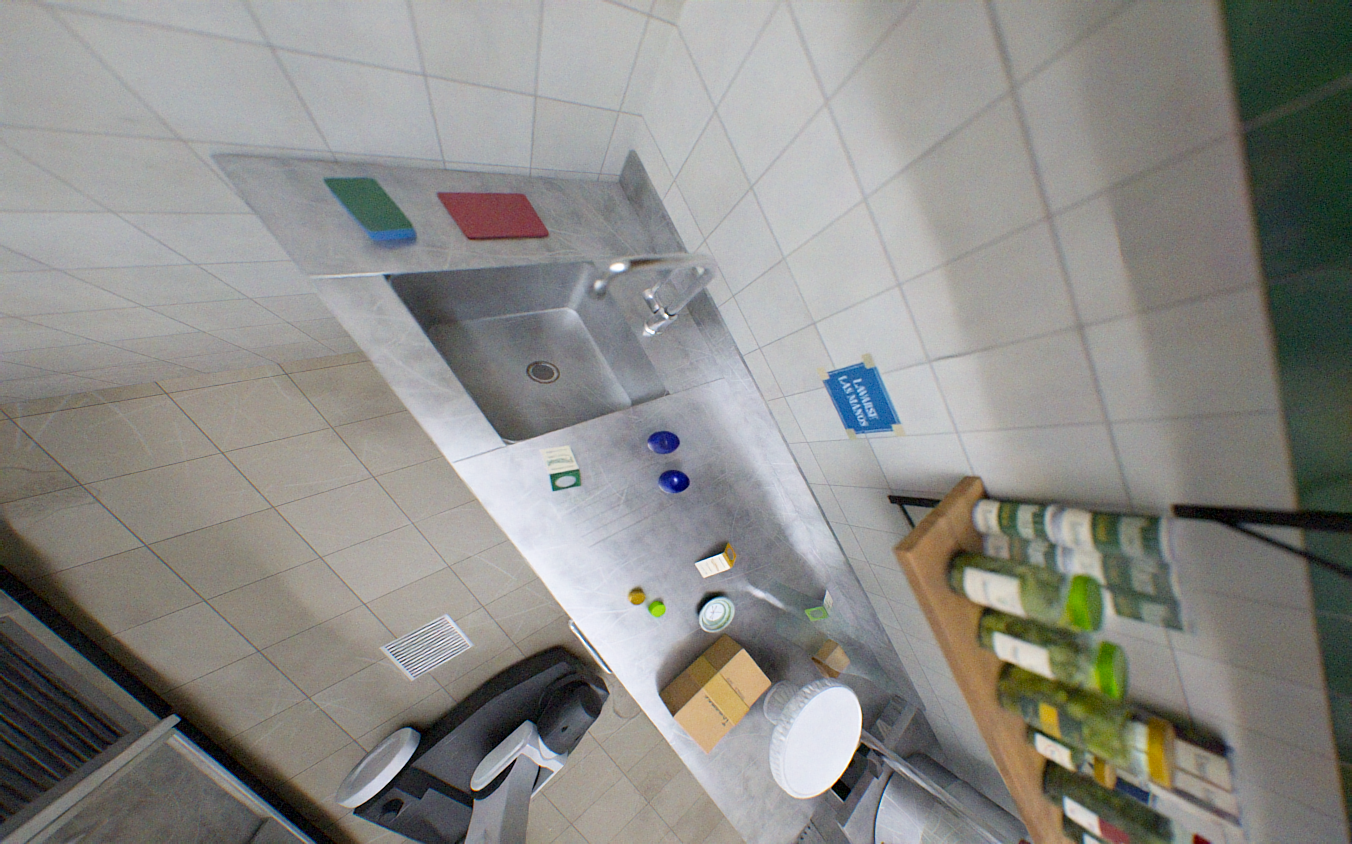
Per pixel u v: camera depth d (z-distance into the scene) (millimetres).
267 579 1007
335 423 1113
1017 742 498
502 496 579
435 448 1242
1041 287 363
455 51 436
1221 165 258
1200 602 408
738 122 502
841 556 893
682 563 742
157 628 902
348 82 431
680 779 1605
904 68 351
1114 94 274
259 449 1023
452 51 435
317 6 360
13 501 815
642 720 1538
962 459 527
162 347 809
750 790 778
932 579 418
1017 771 490
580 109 569
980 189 358
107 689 789
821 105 418
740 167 537
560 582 613
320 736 1033
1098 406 381
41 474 836
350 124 478
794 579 908
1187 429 342
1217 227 273
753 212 562
